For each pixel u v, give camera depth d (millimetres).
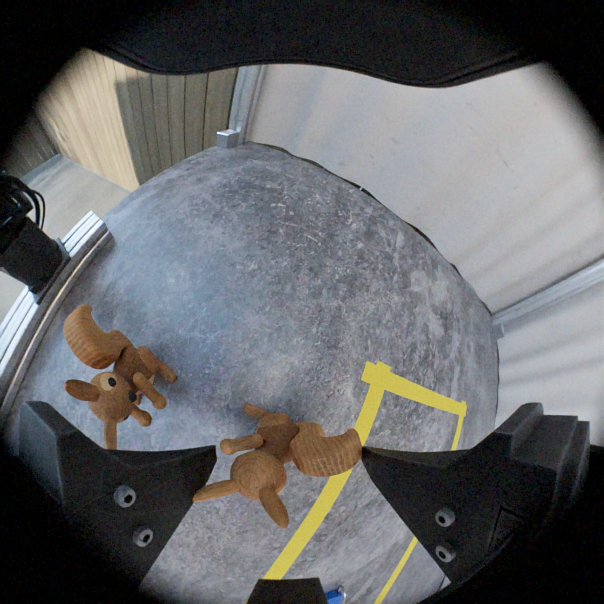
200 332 143
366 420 158
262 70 143
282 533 73
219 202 207
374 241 275
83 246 90
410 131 200
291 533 75
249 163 267
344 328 193
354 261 239
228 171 241
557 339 151
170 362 122
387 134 227
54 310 65
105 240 122
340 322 194
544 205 113
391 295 238
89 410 61
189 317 144
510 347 313
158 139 478
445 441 172
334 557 59
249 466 56
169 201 181
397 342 210
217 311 156
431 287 290
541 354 189
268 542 62
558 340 147
